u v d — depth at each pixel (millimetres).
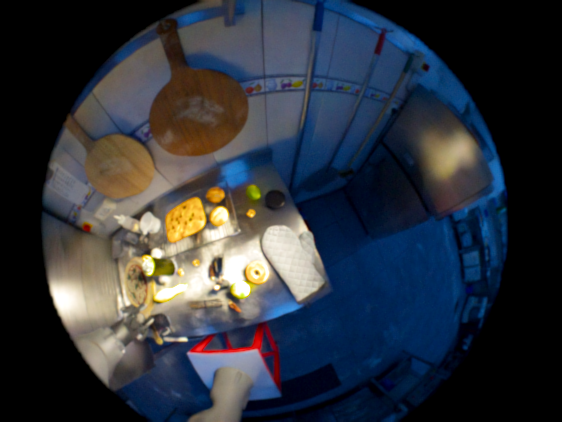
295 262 502
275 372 612
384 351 930
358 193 1313
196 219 528
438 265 1245
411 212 729
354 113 452
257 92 331
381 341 1000
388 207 966
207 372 426
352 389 744
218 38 108
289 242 528
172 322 431
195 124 319
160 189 526
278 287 503
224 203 611
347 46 157
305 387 848
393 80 264
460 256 1173
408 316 1061
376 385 582
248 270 494
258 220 586
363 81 313
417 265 1290
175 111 243
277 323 1173
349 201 1581
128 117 172
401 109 466
